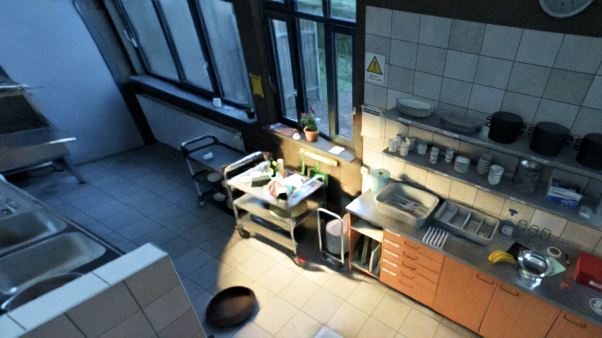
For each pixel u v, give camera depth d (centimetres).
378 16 249.0
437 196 299.6
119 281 165.5
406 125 279.2
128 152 495.5
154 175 452.0
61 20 404.6
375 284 326.5
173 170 466.0
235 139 390.8
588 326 218.9
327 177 357.9
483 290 252.0
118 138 483.3
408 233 264.2
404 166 306.7
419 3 229.4
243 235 362.5
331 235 319.1
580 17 189.4
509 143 221.1
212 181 369.3
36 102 409.0
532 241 269.7
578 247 256.9
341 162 348.2
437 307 291.4
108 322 169.0
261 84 353.1
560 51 201.3
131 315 177.6
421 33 238.4
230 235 367.1
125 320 175.8
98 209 386.9
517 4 201.1
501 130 216.3
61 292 158.8
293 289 313.2
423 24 234.7
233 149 378.2
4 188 274.7
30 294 182.1
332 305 302.0
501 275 235.0
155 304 186.7
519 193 235.8
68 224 246.2
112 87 458.8
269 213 325.5
